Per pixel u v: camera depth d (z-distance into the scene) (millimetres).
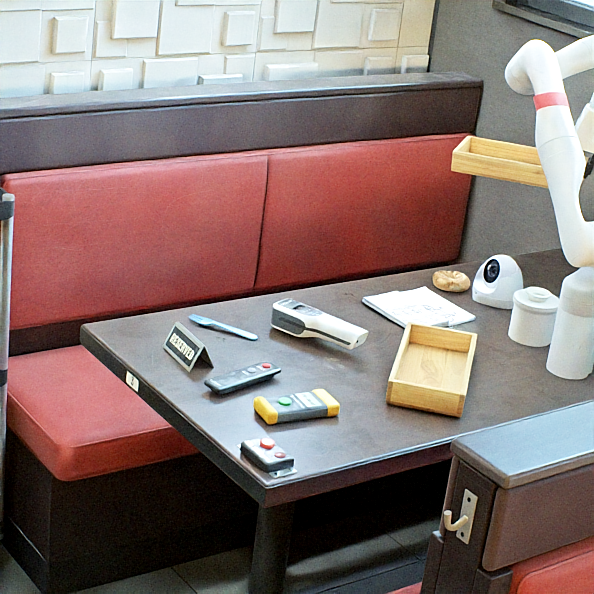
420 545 3632
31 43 3334
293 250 3695
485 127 3942
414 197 3879
